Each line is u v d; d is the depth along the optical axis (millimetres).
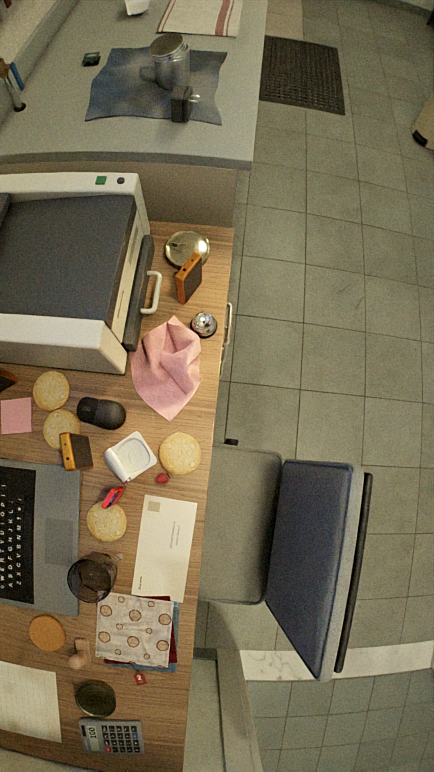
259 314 1610
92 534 710
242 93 758
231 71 773
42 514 703
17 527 692
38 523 699
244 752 743
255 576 987
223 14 823
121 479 695
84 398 742
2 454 732
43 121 712
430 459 1549
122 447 720
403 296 1680
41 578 678
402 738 1296
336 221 1728
